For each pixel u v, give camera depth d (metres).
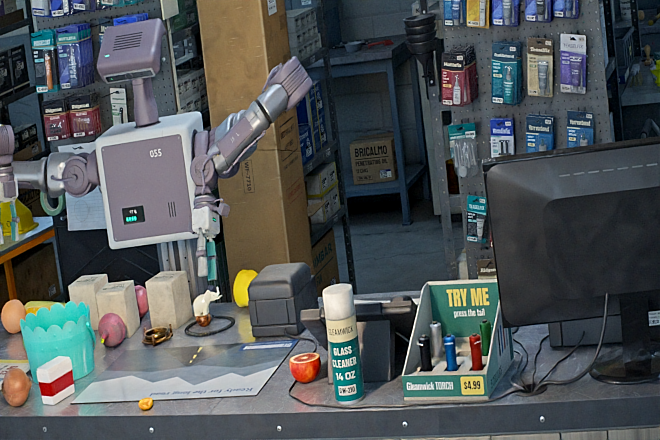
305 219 5.755
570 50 4.958
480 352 2.881
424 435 2.870
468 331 3.046
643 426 2.710
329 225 7.056
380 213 9.064
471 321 3.038
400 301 3.021
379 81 9.158
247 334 3.505
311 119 6.992
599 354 2.947
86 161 4.002
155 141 3.923
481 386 2.836
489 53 5.099
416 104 9.034
